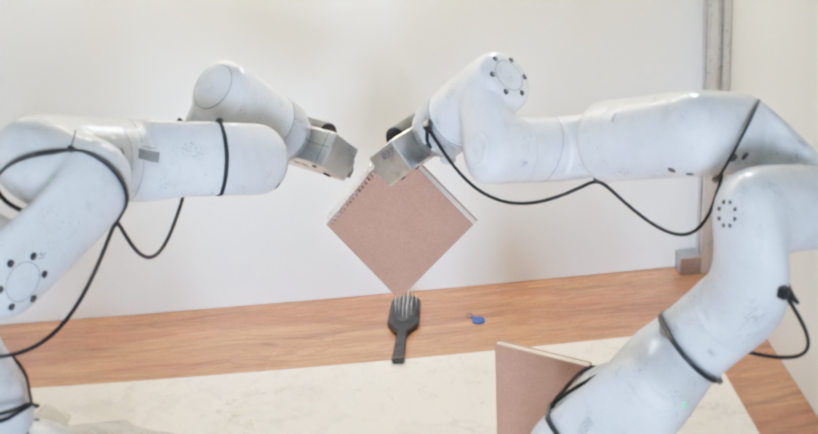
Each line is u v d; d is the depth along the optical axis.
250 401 1.929
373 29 2.040
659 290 2.183
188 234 2.159
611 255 2.243
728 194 1.086
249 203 2.145
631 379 1.129
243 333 2.132
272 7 2.011
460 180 2.160
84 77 2.031
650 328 1.194
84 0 1.978
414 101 2.096
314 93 2.076
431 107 1.444
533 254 2.229
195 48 2.028
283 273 2.204
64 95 2.040
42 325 2.192
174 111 2.068
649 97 1.211
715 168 1.176
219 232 2.163
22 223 1.027
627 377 1.132
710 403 1.841
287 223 2.166
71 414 1.914
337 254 2.198
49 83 2.029
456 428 1.830
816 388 1.782
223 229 2.161
